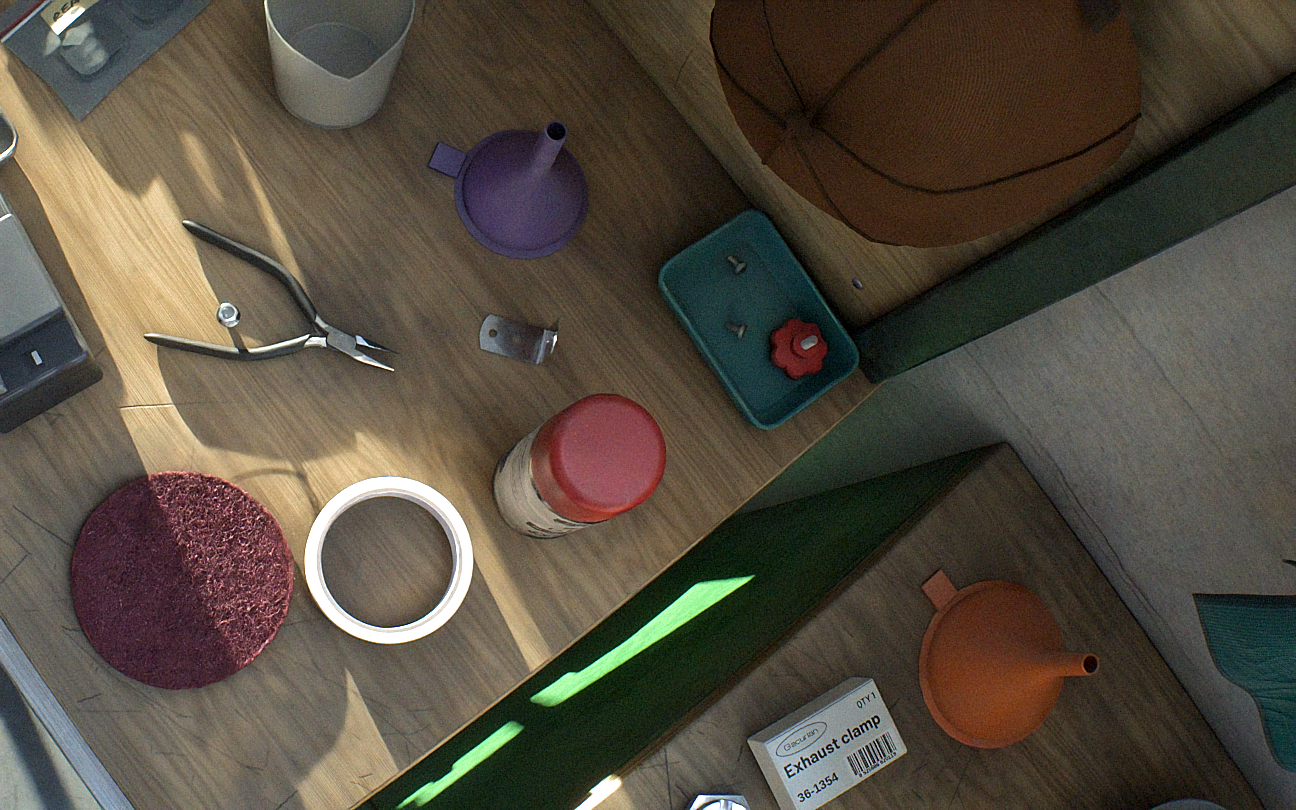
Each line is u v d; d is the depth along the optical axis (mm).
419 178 835
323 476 774
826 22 488
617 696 922
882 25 468
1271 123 430
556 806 752
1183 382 614
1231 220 530
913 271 722
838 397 813
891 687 739
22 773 1479
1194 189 483
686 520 782
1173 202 498
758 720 729
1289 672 514
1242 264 537
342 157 836
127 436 772
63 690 724
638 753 742
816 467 1072
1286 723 531
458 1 875
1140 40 482
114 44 835
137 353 788
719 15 561
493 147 823
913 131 480
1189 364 603
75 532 753
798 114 524
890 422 918
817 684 737
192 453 772
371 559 762
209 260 809
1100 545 759
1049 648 686
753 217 827
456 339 806
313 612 750
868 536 834
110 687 727
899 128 484
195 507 754
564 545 773
